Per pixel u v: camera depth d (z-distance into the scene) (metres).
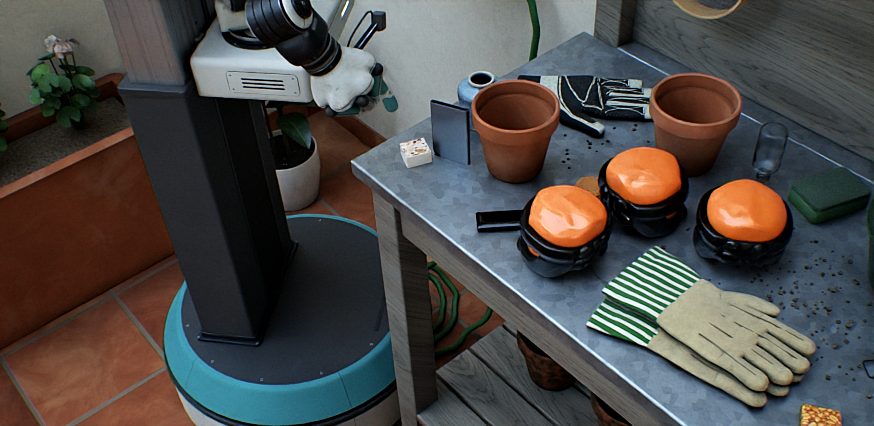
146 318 2.386
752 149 1.439
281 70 1.506
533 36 1.861
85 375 2.260
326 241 2.187
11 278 2.235
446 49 2.258
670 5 1.568
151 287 2.464
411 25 2.331
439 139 1.437
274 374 1.911
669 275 1.213
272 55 1.518
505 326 2.028
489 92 1.399
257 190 1.908
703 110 1.413
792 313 1.199
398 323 1.699
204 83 1.551
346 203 2.668
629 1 1.613
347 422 1.934
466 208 1.374
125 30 1.476
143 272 2.506
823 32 1.362
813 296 1.218
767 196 1.217
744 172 1.402
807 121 1.462
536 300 1.236
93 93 2.221
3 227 2.145
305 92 1.529
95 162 2.217
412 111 2.540
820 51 1.381
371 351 1.943
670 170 1.271
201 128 1.605
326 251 2.163
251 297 1.923
